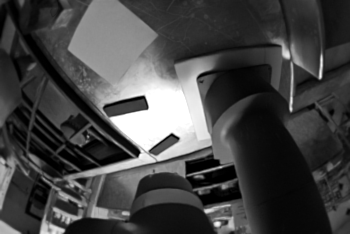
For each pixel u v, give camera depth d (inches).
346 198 19.47
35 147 14.83
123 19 5.32
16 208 41.64
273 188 3.04
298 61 5.84
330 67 6.80
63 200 63.01
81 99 9.02
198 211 3.50
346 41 3.43
